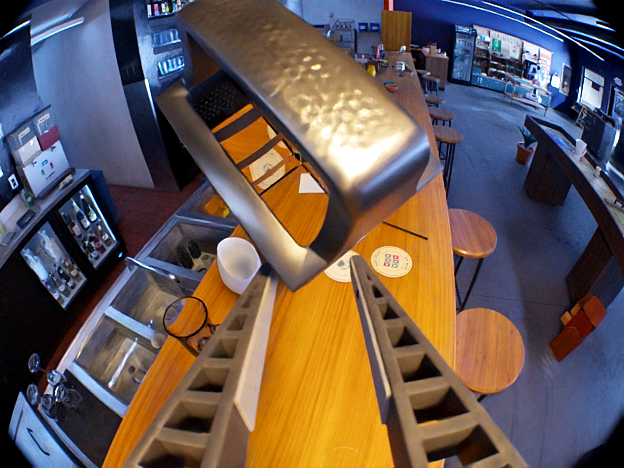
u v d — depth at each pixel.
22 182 1.359
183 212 1.385
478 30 6.269
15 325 1.019
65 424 0.513
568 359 1.222
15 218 1.263
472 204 2.568
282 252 0.084
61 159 1.575
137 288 1.104
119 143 2.734
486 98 6.184
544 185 2.434
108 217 1.922
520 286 1.771
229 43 0.054
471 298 1.756
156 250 1.208
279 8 0.056
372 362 0.066
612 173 3.361
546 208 2.485
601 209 1.243
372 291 0.085
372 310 0.075
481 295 1.763
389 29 4.404
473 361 0.728
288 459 0.350
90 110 2.505
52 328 1.380
